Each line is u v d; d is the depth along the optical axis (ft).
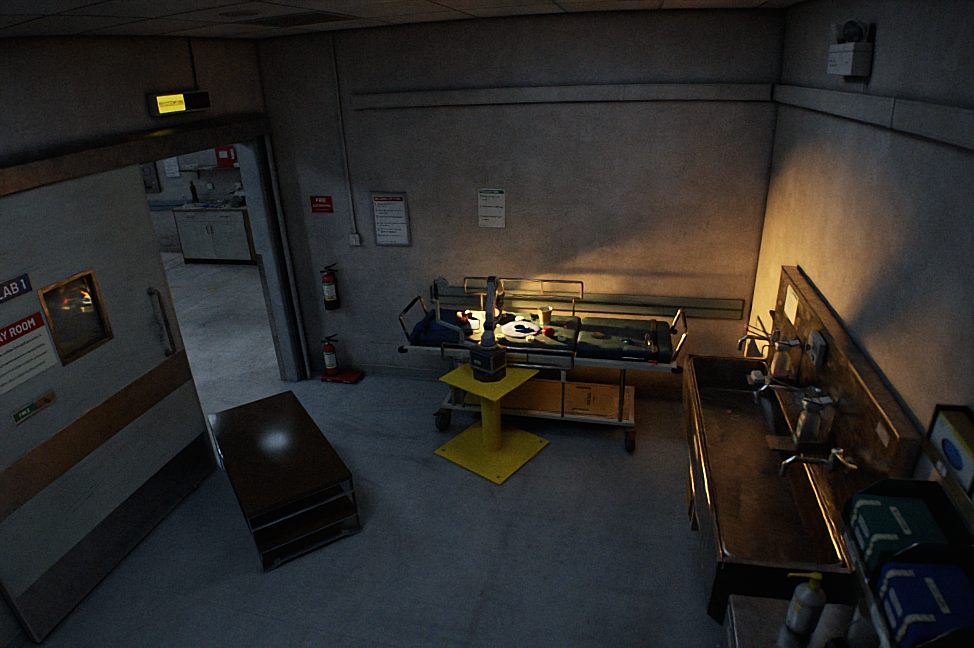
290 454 11.364
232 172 28.860
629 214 13.643
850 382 6.786
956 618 3.755
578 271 14.520
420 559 10.604
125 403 10.656
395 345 16.776
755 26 11.397
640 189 13.349
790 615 5.552
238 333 20.777
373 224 15.324
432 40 13.099
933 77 5.330
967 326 4.708
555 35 12.440
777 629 5.599
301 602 9.747
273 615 9.491
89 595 9.798
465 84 13.334
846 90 7.863
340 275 16.261
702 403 10.954
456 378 12.811
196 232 28.586
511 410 14.007
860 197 7.344
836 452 6.591
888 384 6.263
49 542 9.023
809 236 9.543
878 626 4.195
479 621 9.298
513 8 11.149
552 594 9.741
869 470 6.021
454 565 10.440
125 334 10.586
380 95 13.756
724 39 11.652
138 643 8.894
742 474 8.966
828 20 8.570
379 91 13.879
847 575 6.166
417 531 11.279
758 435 9.900
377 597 9.823
